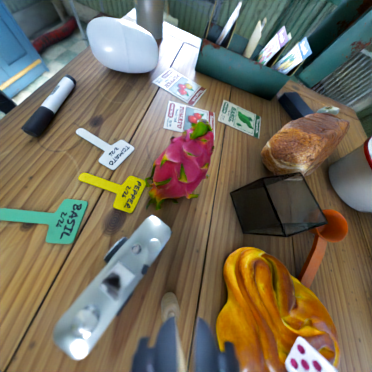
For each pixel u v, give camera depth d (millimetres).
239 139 290
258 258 166
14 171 171
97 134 217
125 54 236
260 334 134
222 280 180
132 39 228
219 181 238
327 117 222
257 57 348
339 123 210
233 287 158
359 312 208
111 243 167
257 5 1103
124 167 207
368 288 228
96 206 178
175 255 178
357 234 267
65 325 88
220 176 242
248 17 1169
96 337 89
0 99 322
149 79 294
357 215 287
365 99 1486
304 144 183
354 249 252
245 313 141
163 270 169
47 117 196
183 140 147
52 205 167
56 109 209
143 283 160
